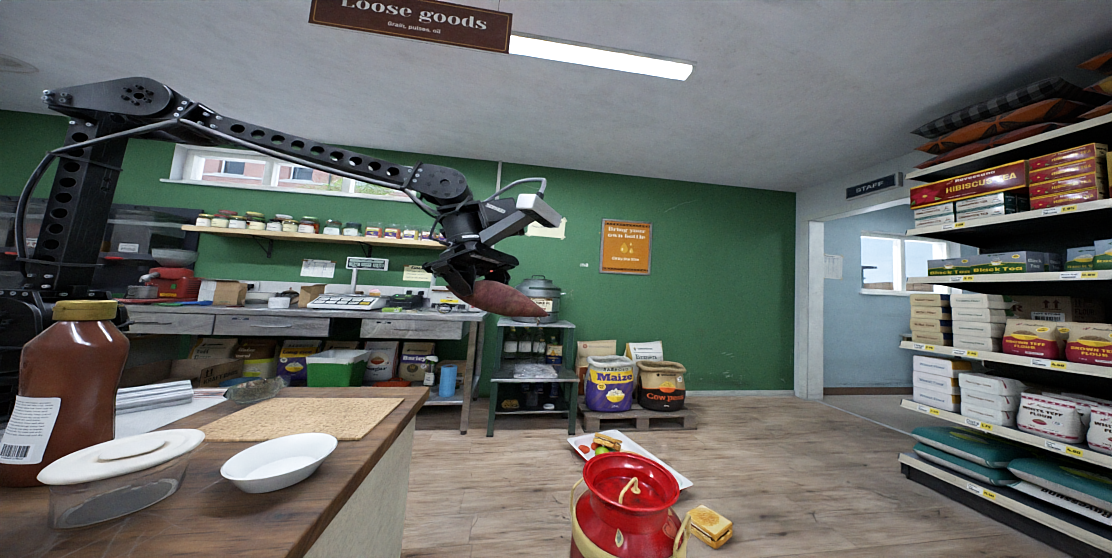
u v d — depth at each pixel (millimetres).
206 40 1297
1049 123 1141
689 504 1175
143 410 425
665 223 2562
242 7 1132
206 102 1755
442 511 1082
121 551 208
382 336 1604
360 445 359
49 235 376
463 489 1206
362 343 2146
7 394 345
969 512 1199
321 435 339
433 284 2041
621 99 1568
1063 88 1146
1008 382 1178
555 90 1521
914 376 1421
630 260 2484
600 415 1772
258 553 211
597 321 2413
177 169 2083
